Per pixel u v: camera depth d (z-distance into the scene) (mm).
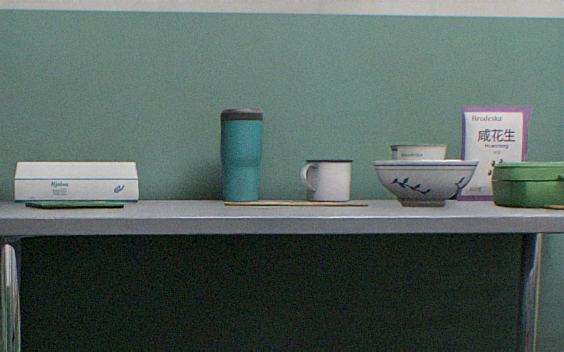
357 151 2061
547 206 1591
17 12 1963
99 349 2066
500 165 1706
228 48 2009
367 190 2074
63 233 1319
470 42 2053
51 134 2000
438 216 1364
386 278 2103
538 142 2094
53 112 1994
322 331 2105
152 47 1995
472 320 2132
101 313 2057
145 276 2055
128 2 1982
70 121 2000
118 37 1987
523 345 2052
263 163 2047
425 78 2054
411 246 2099
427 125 2068
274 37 2015
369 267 2096
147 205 1738
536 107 2084
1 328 1381
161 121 2016
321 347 2109
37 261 2031
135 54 1994
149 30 1990
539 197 1629
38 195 1848
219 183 2044
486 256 2116
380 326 2115
